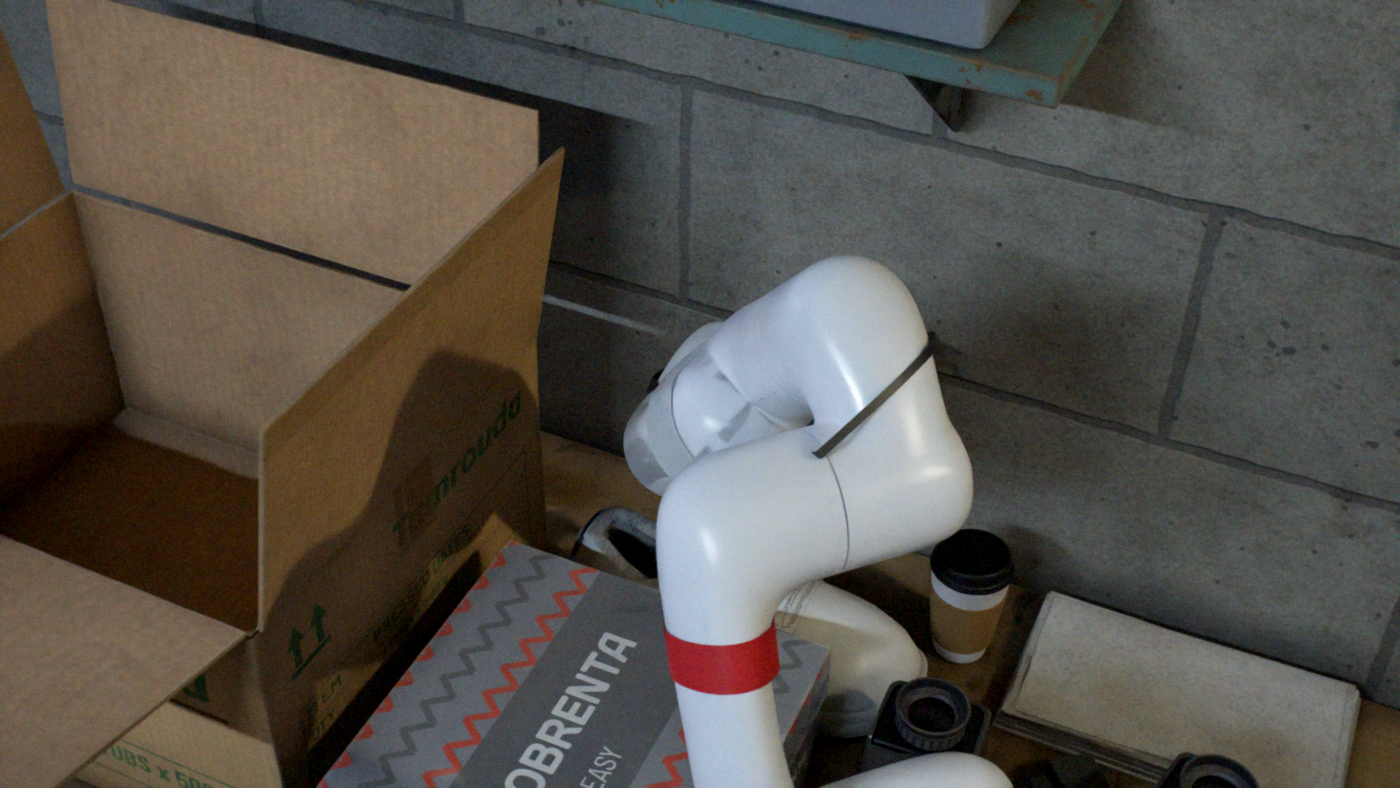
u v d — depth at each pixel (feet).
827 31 3.321
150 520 4.763
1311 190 3.673
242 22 4.761
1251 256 3.825
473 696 3.747
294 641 3.523
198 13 4.815
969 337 4.293
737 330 3.197
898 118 4.018
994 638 4.518
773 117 4.170
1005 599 4.323
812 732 4.003
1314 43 3.488
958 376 4.379
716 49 4.129
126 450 5.000
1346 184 3.631
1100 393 4.217
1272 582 4.320
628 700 3.749
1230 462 4.167
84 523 4.746
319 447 3.245
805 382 2.927
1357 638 4.305
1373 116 3.522
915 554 4.768
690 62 4.183
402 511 3.806
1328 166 3.626
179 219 5.366
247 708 3.525
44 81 5.269
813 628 4.165
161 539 4.703
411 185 4.159
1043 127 3.866
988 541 4.317
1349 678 4.389
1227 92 3.629
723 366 3.235
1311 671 4.430
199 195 4.487
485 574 4.052
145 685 3.177
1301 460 4.075
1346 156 3.596
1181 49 3.619
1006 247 4.092
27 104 4.506
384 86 4.047
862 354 2.848
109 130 4.514
